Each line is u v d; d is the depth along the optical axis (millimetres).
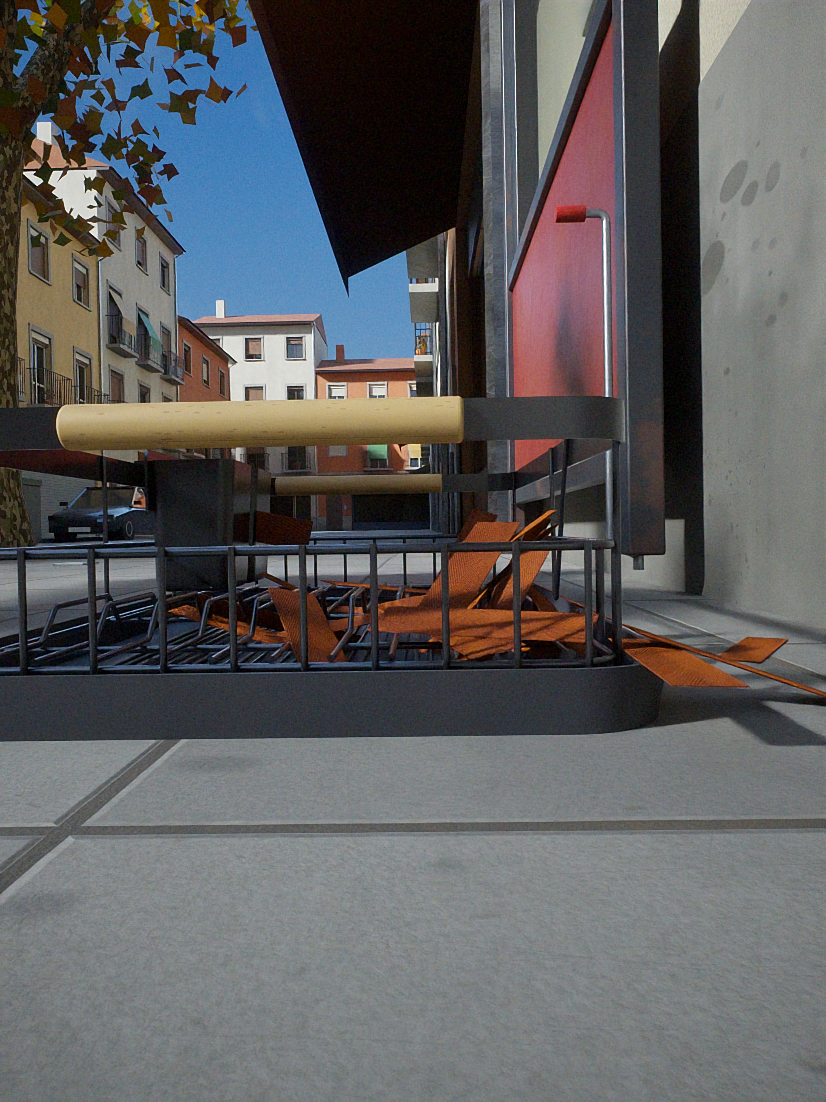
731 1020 122
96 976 137
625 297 795
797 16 601
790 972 134
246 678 287
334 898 164
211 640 529
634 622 619
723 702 338
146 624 598
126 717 292
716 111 768
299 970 138
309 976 136
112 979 136
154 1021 124
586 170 1040
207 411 289
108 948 146
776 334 646
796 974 134
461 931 150
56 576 1457
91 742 291
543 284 1425
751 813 208
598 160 969
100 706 291
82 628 440
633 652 312
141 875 177
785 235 627
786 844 188
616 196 821
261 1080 110
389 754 269
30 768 260
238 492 564
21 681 289
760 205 672
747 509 710
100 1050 117
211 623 450
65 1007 128
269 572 1464
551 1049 116
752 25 682
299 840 195
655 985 131
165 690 289
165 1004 128
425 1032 120
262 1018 124
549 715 288
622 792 226
